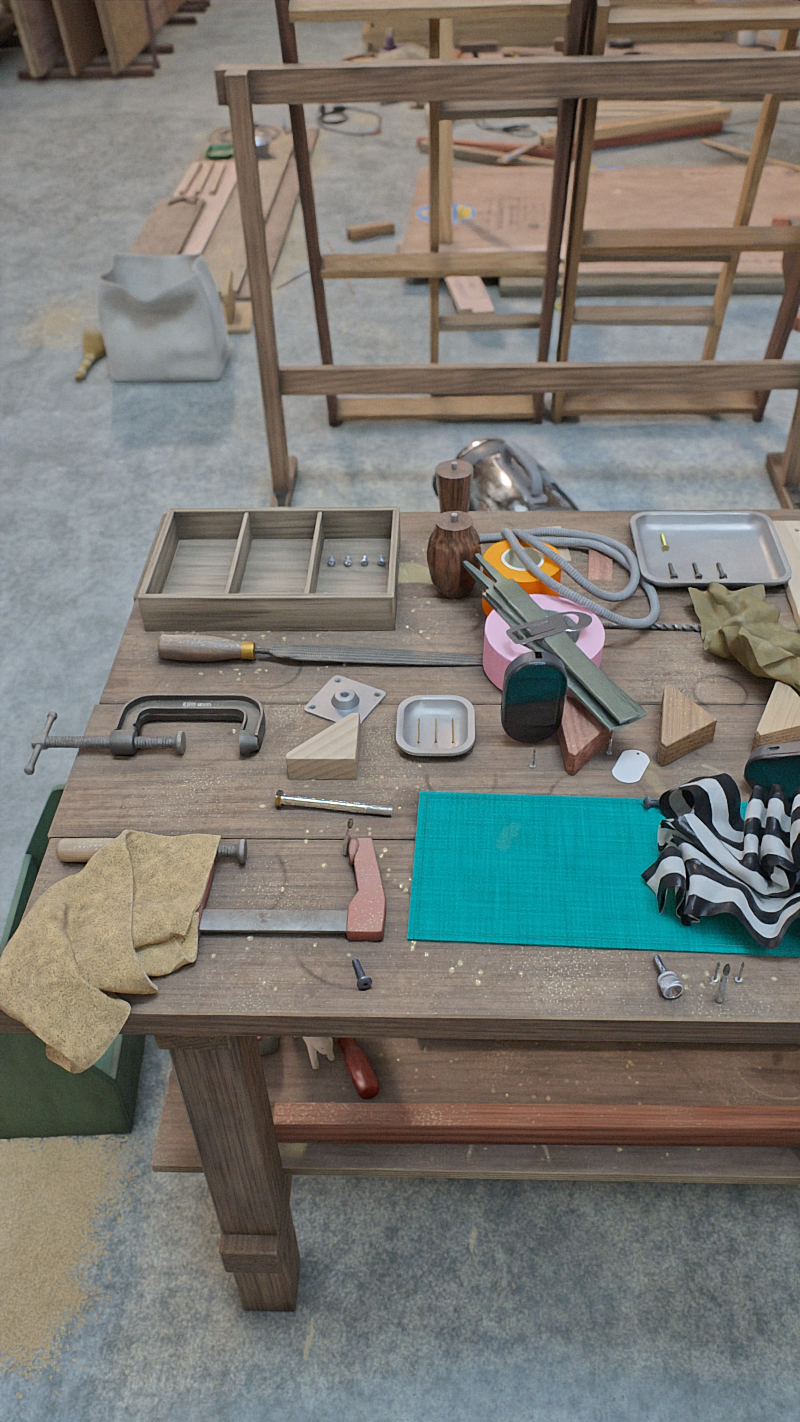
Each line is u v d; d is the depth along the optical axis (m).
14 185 5.186
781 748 1.085
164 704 1.240
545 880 1.054
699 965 0.982
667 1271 1.516
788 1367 1.425
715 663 1.290
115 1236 1.572
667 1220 1.567
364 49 7.082
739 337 3.728
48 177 5.263
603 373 2.764
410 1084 1.468
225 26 7.732
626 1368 1.429
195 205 4.681
